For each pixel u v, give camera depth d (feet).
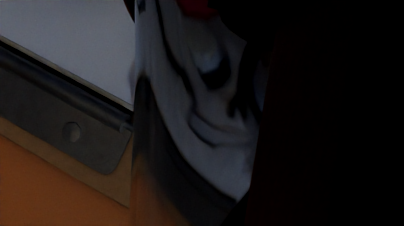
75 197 0.976
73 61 0.963
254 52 0.395
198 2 0.482
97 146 0.956
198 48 0.445
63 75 0.975
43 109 0.978
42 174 0.990
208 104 0.379
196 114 0.384
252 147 0.270
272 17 0.168
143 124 0.470
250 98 0.339
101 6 0.956
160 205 0.354
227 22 0.179
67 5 0.969
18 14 0.987
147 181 0.408
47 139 0.974
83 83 0.957
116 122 0.932
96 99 0.945
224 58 0.412
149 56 0.510
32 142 0.983
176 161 0.366
